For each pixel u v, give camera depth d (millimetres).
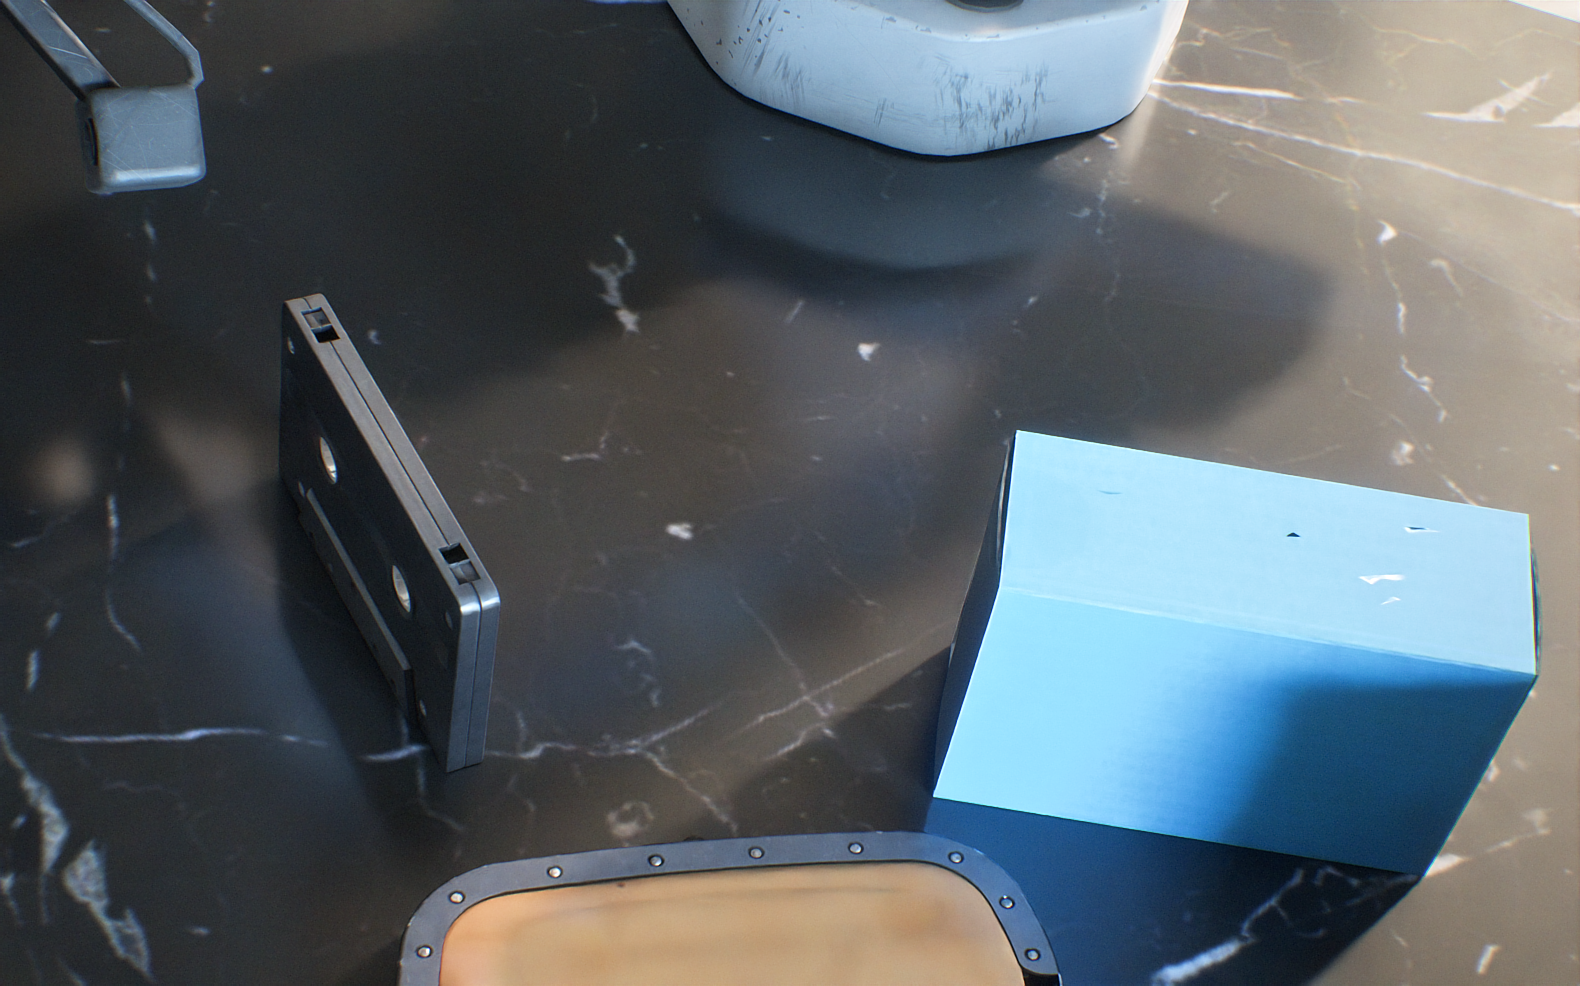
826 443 775
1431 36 918
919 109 839
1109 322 818
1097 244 838
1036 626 652
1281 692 660
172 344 770
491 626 654
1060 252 834
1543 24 929
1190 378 808
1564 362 830
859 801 702
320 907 665
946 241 831
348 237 803
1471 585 662
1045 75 840
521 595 730
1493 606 659
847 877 673
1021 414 791
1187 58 896
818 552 751
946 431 784
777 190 836
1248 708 665
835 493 765
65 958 648
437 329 785
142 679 699
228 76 838
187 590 718
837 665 728
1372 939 695
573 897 660
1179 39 902
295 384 709
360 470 682
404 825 682
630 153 838
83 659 701
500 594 729
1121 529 660
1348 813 691
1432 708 658
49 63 709
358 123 833
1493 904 706
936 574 751
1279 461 792
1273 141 876
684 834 690
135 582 718
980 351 804
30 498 731
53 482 735
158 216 799
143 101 704
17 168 804
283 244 798
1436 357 825
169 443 748
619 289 803
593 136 841
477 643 657
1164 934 688
